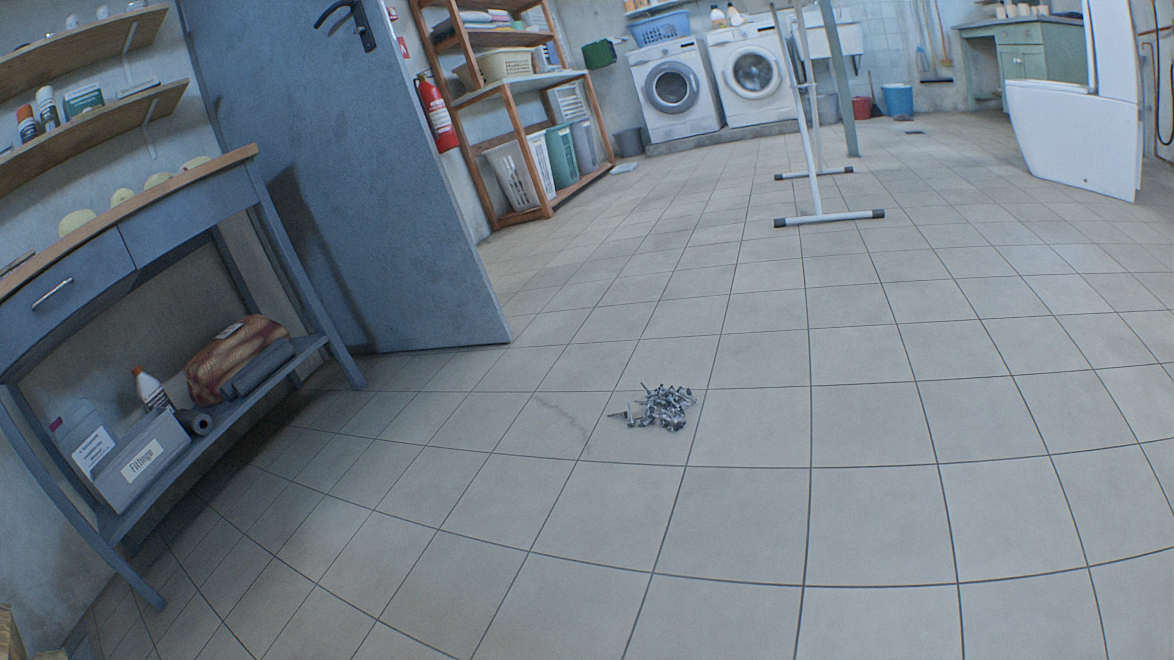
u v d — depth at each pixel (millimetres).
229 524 911
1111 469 362
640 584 553
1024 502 415
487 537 699
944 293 861
